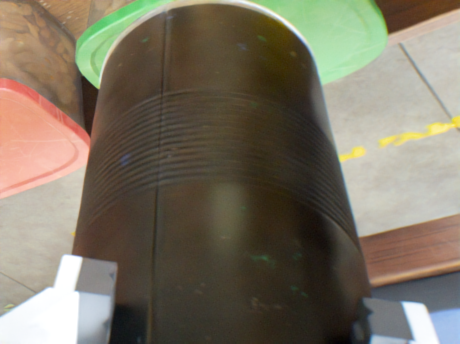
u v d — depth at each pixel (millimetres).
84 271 210
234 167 253
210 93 288
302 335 202
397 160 2367
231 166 254
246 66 303
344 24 541
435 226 334
